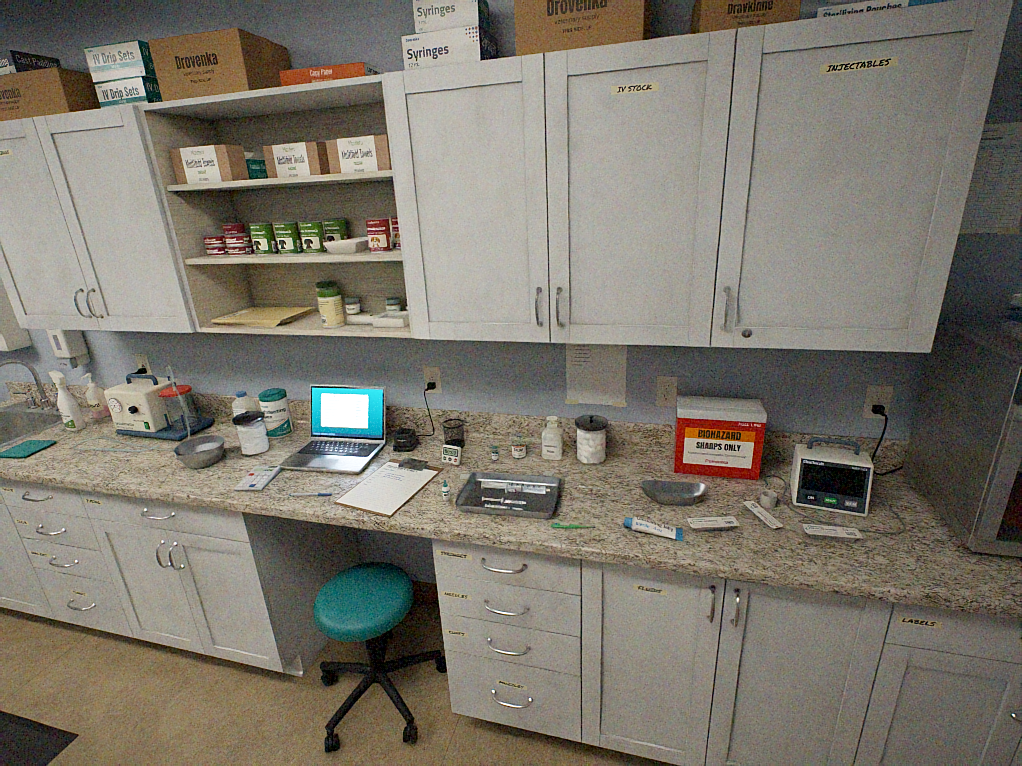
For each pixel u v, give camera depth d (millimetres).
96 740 1928
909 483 1628
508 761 1783
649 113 1300
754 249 1339
